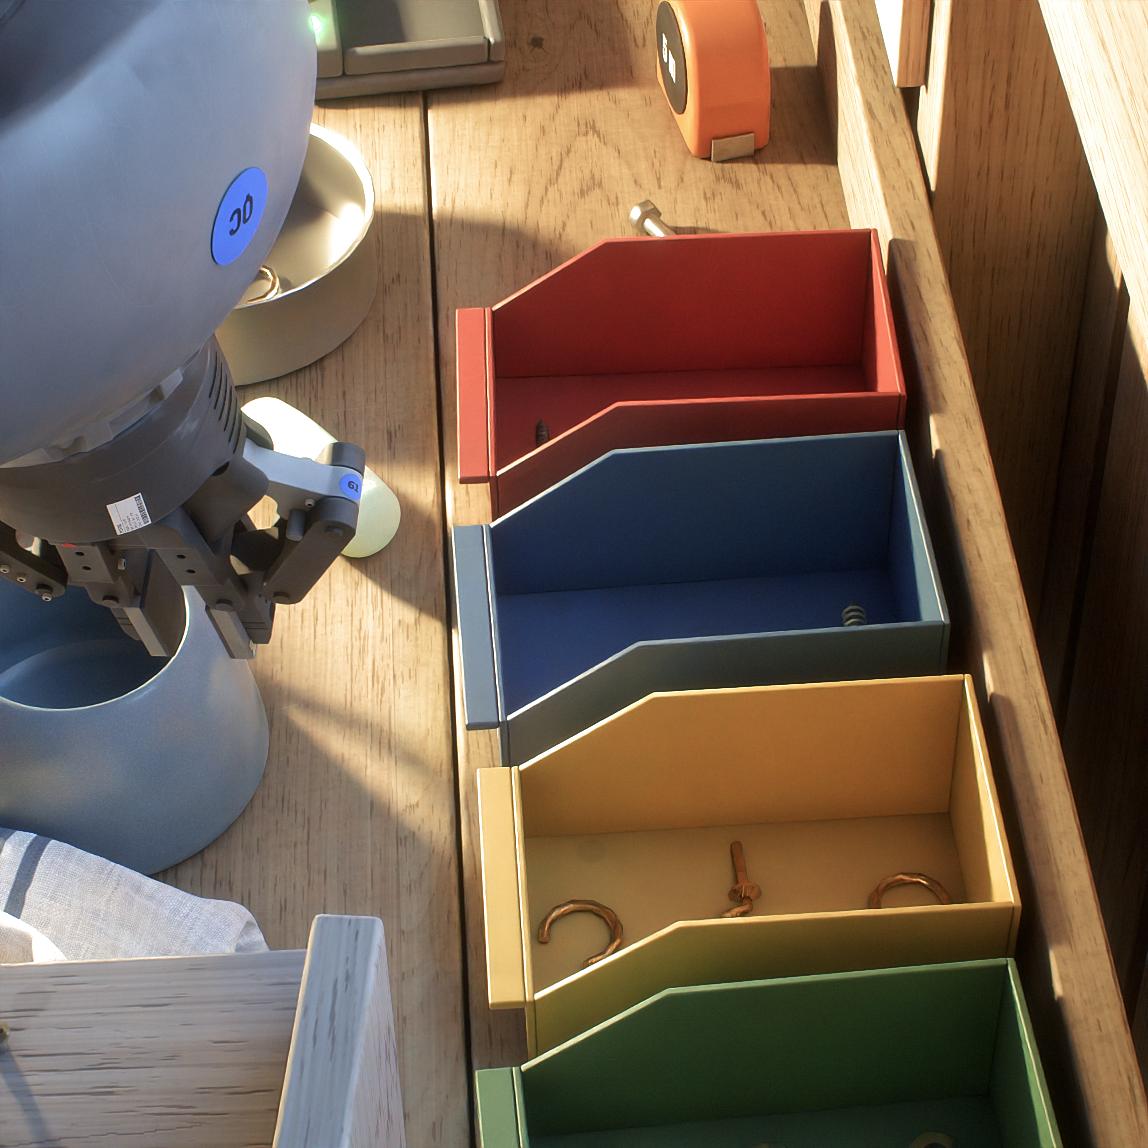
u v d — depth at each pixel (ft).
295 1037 2.039
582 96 4.472
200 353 2.381
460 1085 3.187
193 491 2.457
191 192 1.839
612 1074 3.058
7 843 3.286
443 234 4.239
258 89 1.879
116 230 1.793
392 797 3.481
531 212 4.271
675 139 4.390
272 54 1.891
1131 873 3.987
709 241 3.839
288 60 1.916
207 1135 2.134
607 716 3.395
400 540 3.791
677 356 3.980
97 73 1.762
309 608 3.706
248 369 3.976
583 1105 3.093
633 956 3.060
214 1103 2.154
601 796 3.373
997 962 2.990
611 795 3.373
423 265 4.189
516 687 3.590
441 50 4.415
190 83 1.817
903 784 3.392
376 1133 2.123
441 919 3.349
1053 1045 3.019
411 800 3.477
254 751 3.449
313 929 2.106
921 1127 3.125
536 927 3.326
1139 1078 2.903
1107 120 2.858
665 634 3.649
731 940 3.051
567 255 4.199
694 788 3.374
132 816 3.320
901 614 3.632
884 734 3.327
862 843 3.404
